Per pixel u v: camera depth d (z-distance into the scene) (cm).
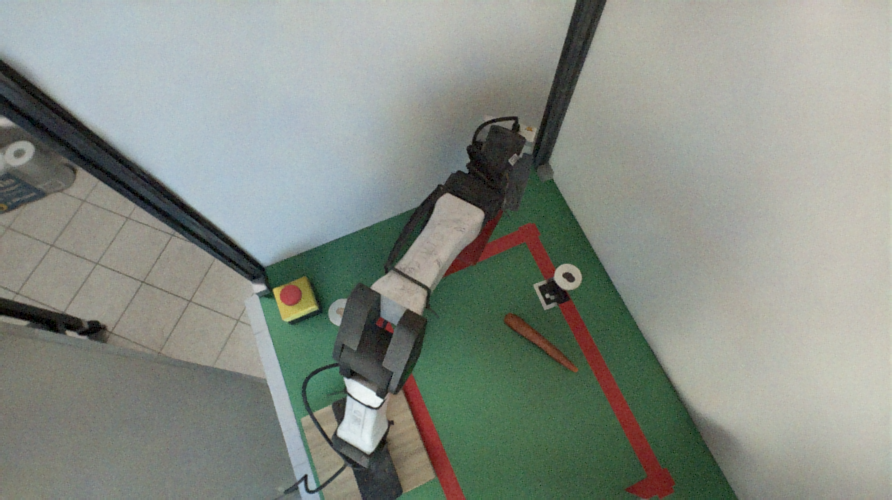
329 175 79.9
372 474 84.6
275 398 91.7
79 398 73.8
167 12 45.1
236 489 108.7
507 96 80.9
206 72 52.5
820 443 59.9
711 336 72.8
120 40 45.6
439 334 95.2
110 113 52.2
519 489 85.8
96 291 177.6
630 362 93.1
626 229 84.4
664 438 88.4
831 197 45.4
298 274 99.7
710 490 85.5
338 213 92.8
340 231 100.1
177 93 53.4
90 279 179.2
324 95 62.9
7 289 178.3
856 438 54.2
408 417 88.7
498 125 76.9
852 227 44.6
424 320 51.5
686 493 85.4
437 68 67.4
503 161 67.0
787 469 68.3
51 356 71.8
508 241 101.7
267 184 75.1
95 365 80.1
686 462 87.0
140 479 79.6
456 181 64.4
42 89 46.8
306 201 84.2
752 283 59.9
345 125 70.1
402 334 51.3
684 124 60.2
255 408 137.6
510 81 77.4
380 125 73.6
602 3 65.0
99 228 186.1
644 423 89.3
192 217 72.9
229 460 110.9
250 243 89.2
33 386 66.5
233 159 66.8
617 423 89.4
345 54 58.3
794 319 55.7
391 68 63.6
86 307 175.6
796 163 47.4
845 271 47.1
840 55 39.7
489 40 66.7
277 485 131.1
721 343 71.1
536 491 85.6
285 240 93.7
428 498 85.4
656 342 90.6
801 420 61.5
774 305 57.8
